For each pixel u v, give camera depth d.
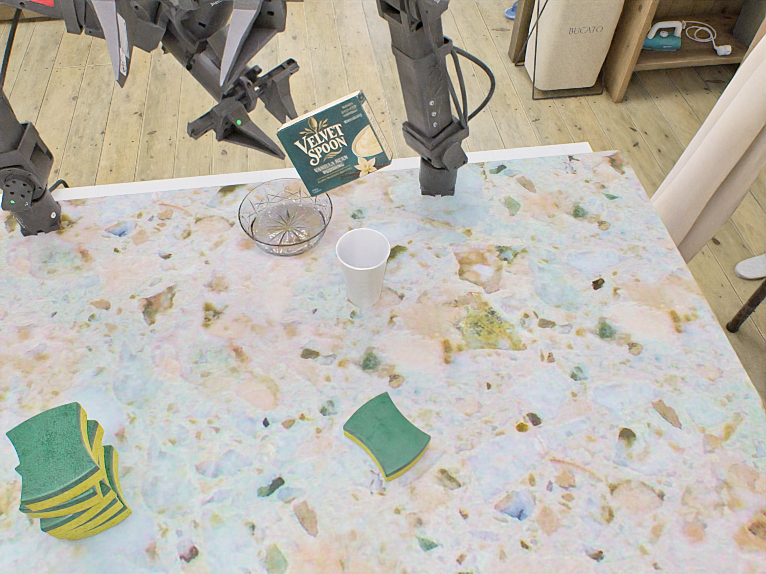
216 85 0.717
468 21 2.889
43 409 0.762
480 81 2.606
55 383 0.784
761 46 1.169
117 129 2.389
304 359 0.810
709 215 1.471
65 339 0.824
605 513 0.695
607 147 2.363
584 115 2.478
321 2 2.975
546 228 0.956
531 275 0.900
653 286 0.890
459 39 2.796
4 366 0.798
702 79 2.644
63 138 2.354
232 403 0.771
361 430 0.723
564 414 0.768
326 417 0.761
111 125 2.403
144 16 0.680
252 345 0.822
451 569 0.658
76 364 0.801
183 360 0.807
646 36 2.524
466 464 0.728
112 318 0.845
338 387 0.786
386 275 0.896
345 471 0.721
